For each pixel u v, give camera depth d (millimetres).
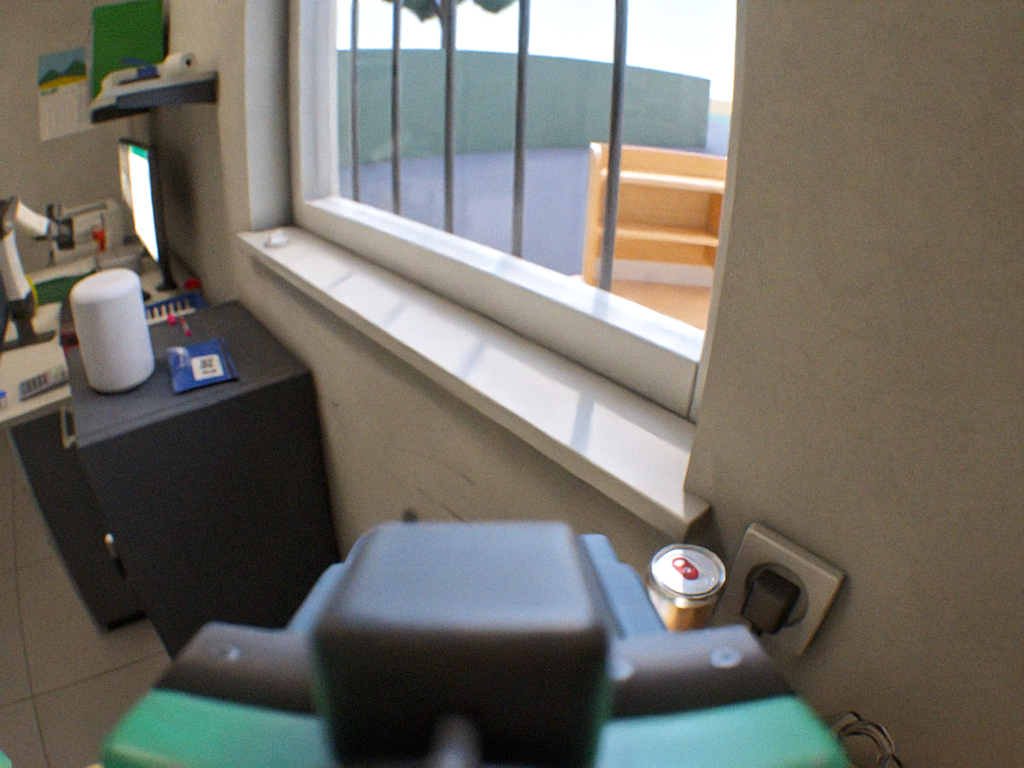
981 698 263
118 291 878
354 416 943
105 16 1339
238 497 1022
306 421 1065
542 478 601
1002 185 215
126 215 2755
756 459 398
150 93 1062
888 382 305
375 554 60
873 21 242
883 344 302
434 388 719
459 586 53
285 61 1037
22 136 2168
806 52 283
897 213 274
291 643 72
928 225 260
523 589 52
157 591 962
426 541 65
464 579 54
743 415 398
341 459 1049
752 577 411
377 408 864
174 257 1932
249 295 1264
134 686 1252
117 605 1393
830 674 374
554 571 56
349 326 866
